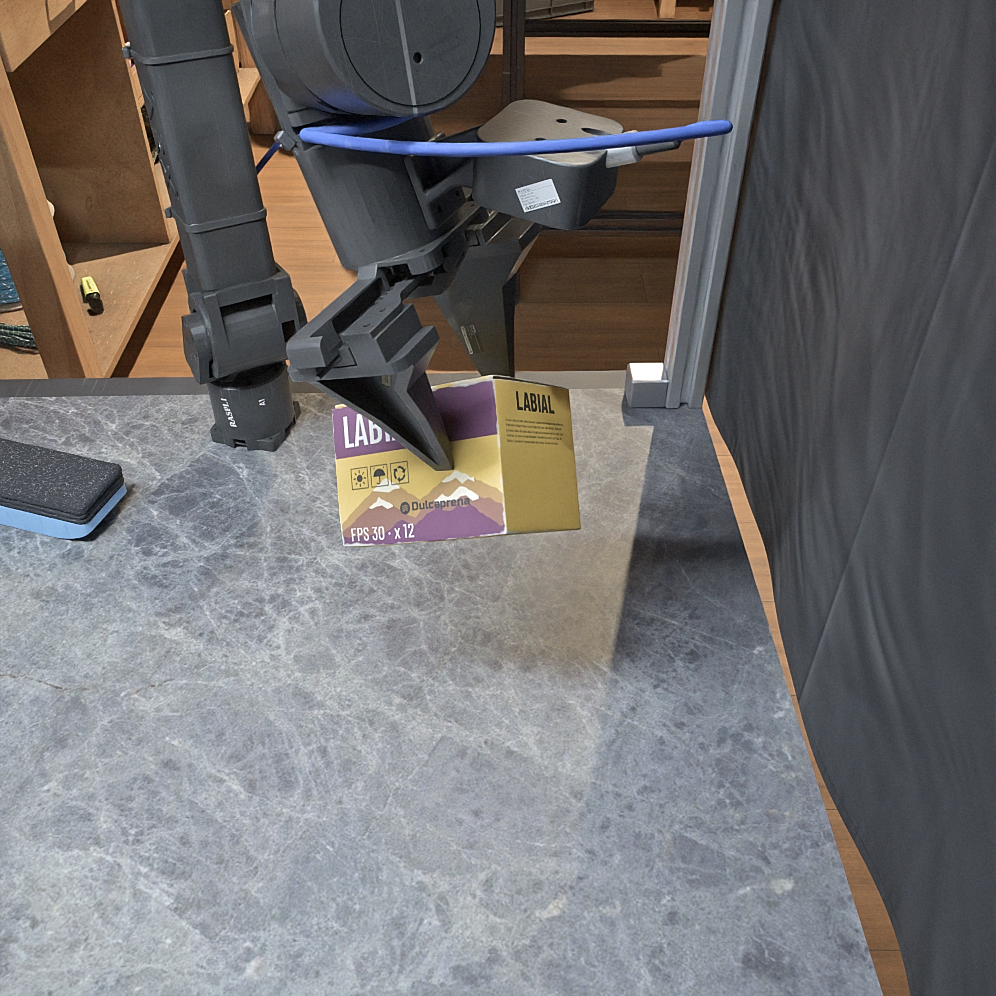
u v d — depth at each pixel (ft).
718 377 2.535
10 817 1.745
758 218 2.181
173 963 1.557
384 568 2.196
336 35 0.994
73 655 2.014
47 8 5.005
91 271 6.744
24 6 4.763
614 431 2.563
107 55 6.189
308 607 2.111
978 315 1.225
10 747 1.852
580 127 1.213
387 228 1.295
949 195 1.295
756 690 1.948
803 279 1.939
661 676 1.973
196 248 2.098
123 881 1.657
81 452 2.500
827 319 1.812
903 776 1.518
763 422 2.224
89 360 5.571
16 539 2.266
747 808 1.756
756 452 2.283
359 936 1.588
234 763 1.825
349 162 1.250
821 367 1.842
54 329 5.314
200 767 1.819
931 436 1.353
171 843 1.707
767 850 1.697
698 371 2.555
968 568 1.289
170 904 1.627
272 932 1.593
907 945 1.543
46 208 5.040
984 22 1.204
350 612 2.100
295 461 2.473
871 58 1.595
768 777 1.803
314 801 1.767
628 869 1.671
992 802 1.277
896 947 3.989
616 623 2.077
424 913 1.615
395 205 1.282
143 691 1.947
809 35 1.861
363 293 1.321
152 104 1.967
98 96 6.357
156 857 1.688
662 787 1.787
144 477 2.428
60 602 2.122
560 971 1.547
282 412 2.483
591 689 1.950
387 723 1.890
